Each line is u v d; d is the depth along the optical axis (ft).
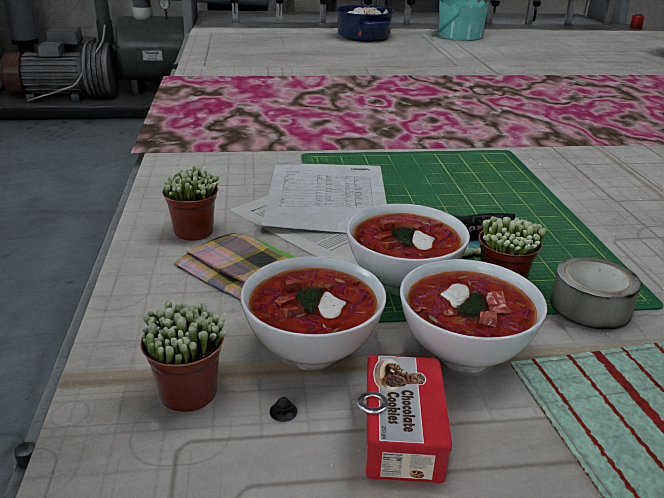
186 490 1.937
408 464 1.952
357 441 2.128
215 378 2.239
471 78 6.309
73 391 2.299
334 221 3.499
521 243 2.732
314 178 4.009
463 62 6.910
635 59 7.266
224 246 3.162
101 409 2.225
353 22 7.578
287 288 2.464
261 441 2.116
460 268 2.640
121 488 1.937
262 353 2.515
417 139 4.718
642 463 2.067
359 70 6.483
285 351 2.252
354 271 2.578
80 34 13.730
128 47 13.143
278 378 2.390
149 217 3.510
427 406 2.052
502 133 4.888
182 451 2.070
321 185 3.916
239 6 14.390
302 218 3.526
